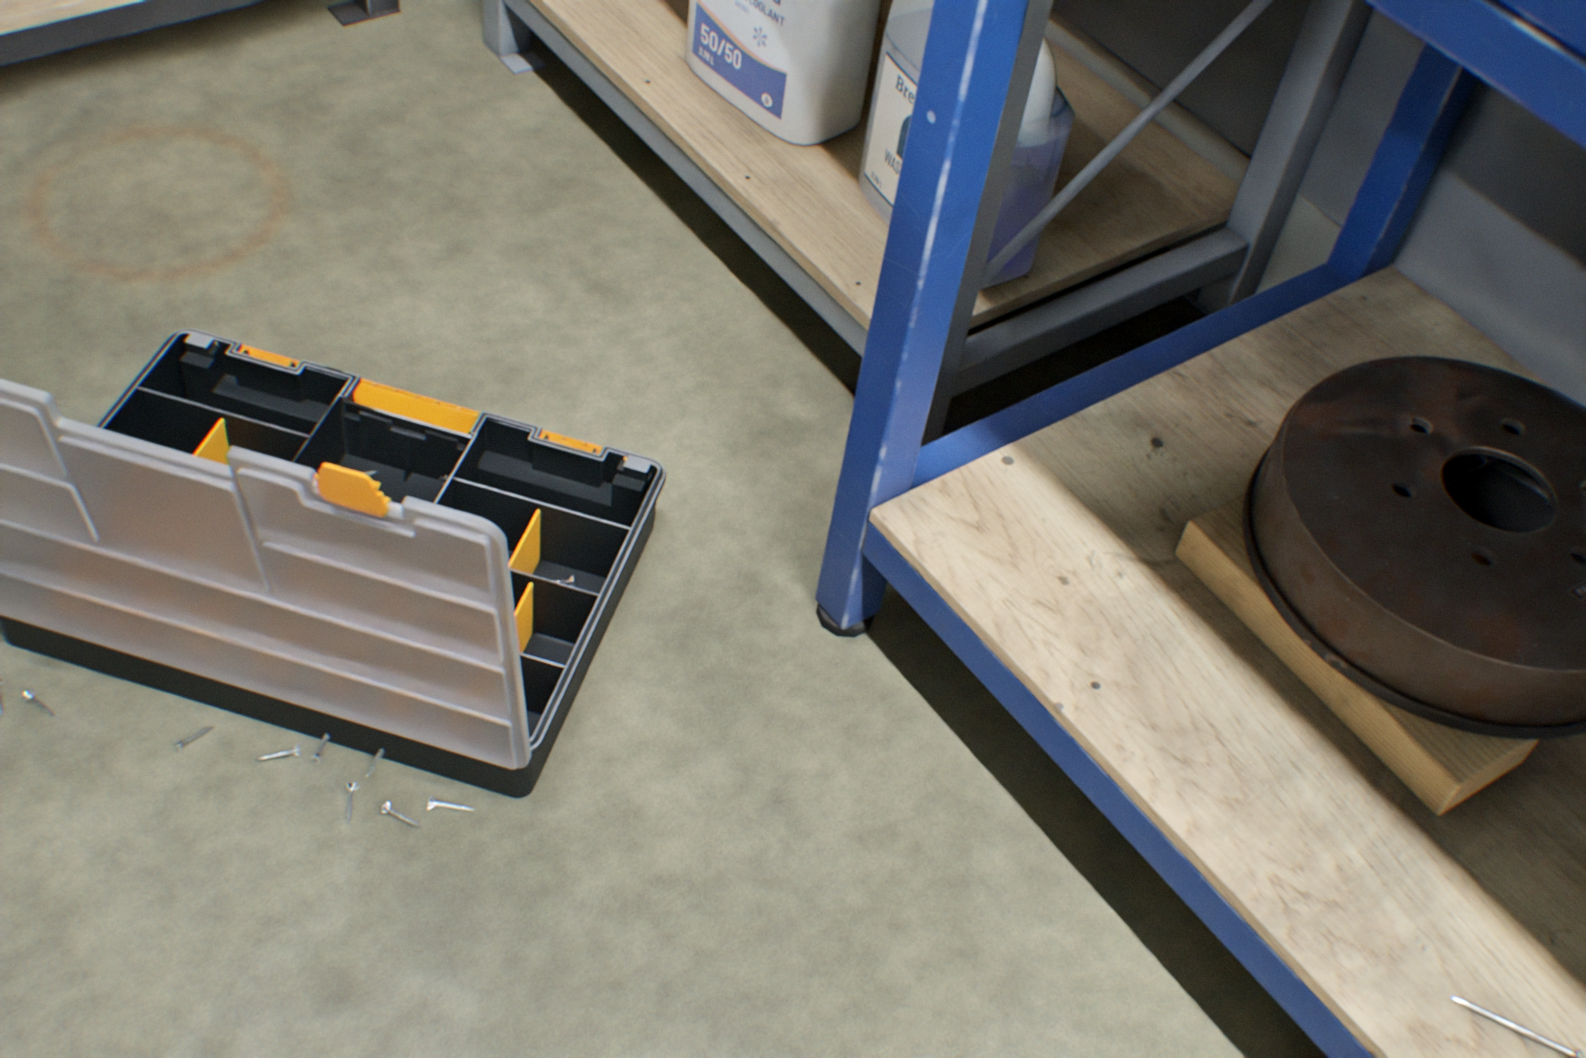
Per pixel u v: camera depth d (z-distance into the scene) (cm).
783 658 135.6
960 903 122.8
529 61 184.6
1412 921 107.5
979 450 132.6
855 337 149.1
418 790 123.7
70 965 111.9
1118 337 166.4
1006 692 120.0
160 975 112.2
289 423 143.3
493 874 119.9
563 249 165.3
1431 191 147.8
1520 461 119.7
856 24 153.3
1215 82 162.8
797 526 145.1
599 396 152.6
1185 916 124.3
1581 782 116.5
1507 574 112.0
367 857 119.6
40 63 174.8
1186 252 159.6
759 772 128.2
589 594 128.9
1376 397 122.3
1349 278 152.3
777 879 122.4
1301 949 105.2
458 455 140.5
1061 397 137.7
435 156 172.5
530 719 128.7
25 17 163.6
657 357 156.8
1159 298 158.2
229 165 167.7
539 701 127.8
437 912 117.5
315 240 161.9
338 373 140.9
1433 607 109.8
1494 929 107.8
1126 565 124.7
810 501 147.2
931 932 121.0
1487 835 112.6
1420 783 113.1
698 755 128.6
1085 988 119.5
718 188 158.3
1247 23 137.7
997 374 149.5
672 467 147.9
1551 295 142.2
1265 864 109.0
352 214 165.0
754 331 160.7
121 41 179.0
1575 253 138.9
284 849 119.3
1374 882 109.1
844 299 147.8
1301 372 141.4
